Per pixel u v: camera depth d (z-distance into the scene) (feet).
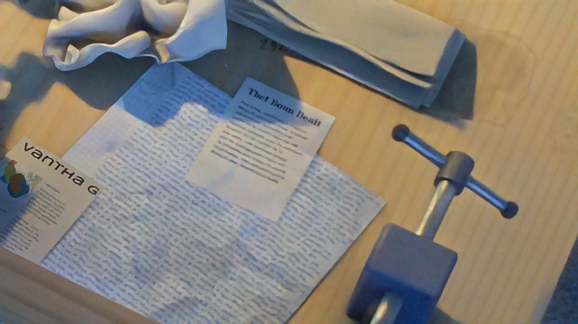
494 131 4.129
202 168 4.048
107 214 3.977
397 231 3.673
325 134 4.111
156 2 4.153
